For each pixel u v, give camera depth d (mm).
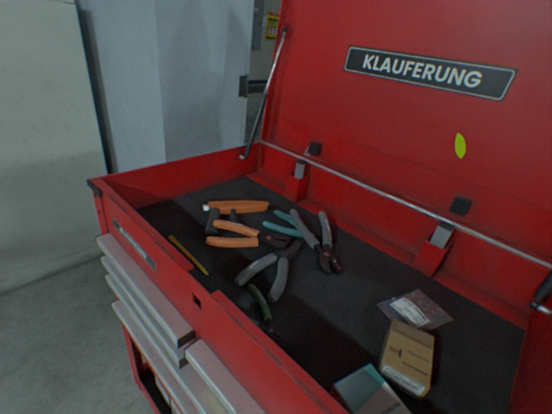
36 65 1218
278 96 934
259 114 892
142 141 1324
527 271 578
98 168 1576
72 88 1340
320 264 636
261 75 8079
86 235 1692
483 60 569
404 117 692
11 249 1450
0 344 1287
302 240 725
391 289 614
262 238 664
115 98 1386
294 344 481
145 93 1166
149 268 560
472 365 484
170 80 1089
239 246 643
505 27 536
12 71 1175
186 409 586
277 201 877
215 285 571
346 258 684
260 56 7771
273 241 659
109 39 1241
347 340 498
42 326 1378
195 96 1190
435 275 670
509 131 569
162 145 1201
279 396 358
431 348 457
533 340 502
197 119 1244
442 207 686
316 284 602
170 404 990
